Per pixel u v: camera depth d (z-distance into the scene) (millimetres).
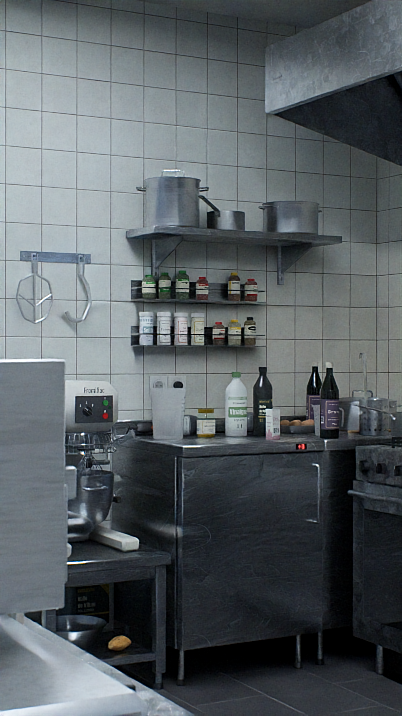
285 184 5230
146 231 4666
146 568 4293
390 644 4345
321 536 4559
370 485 4453
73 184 4747
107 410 4343
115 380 4839
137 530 4599
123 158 4852
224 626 4354
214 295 5055
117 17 4836
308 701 4174
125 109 4855
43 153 4685
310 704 4138
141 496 4567
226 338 5084
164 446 4391
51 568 1056
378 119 4788
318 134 5312
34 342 4670
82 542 4567
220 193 5072
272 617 4454
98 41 4796
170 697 4219
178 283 4913
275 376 5209
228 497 4360
